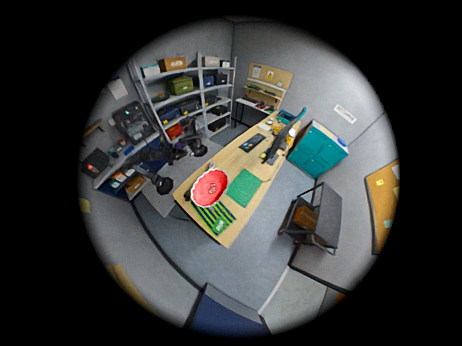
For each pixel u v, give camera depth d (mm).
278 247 1291
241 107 2416
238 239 1313
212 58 945
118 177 927
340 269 467
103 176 660
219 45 1034
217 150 1124
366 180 695
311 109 1429
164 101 914
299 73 1081
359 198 718
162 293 453
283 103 1708
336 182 1299
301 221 1147
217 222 590
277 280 1007
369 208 536
